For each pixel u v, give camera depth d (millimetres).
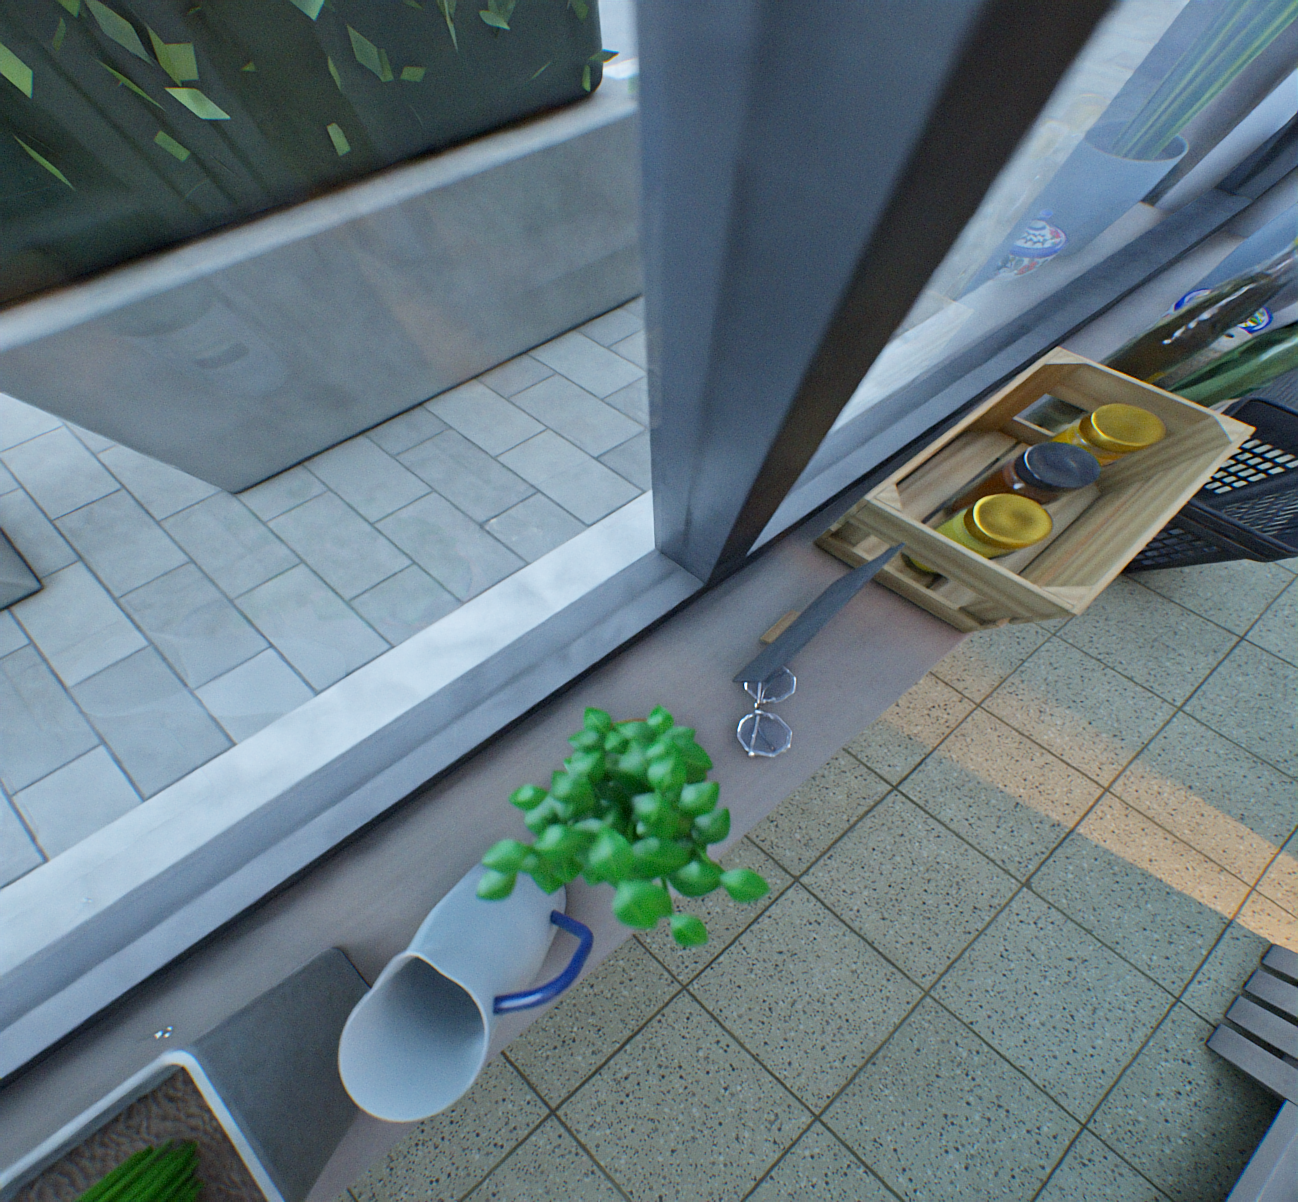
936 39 63
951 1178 601
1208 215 626
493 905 294
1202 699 846
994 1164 606
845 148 80
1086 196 237
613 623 396
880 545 477
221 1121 227
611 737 250
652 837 204
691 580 412
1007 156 95
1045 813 772
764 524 319
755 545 426
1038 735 823
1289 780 790
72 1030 292
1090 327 622
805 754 406
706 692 429
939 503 497
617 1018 670
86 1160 237
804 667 438
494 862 191
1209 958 692
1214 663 872
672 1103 633
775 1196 596
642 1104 632
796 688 430
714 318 124
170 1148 238
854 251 93
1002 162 96
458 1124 626
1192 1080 638
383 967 348
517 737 414
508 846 194
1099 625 905
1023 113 85
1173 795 782
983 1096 633
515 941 277
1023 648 887
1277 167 608
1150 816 769
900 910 719
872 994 678
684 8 78
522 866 209
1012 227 208
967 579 371
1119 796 782
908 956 696
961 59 64
